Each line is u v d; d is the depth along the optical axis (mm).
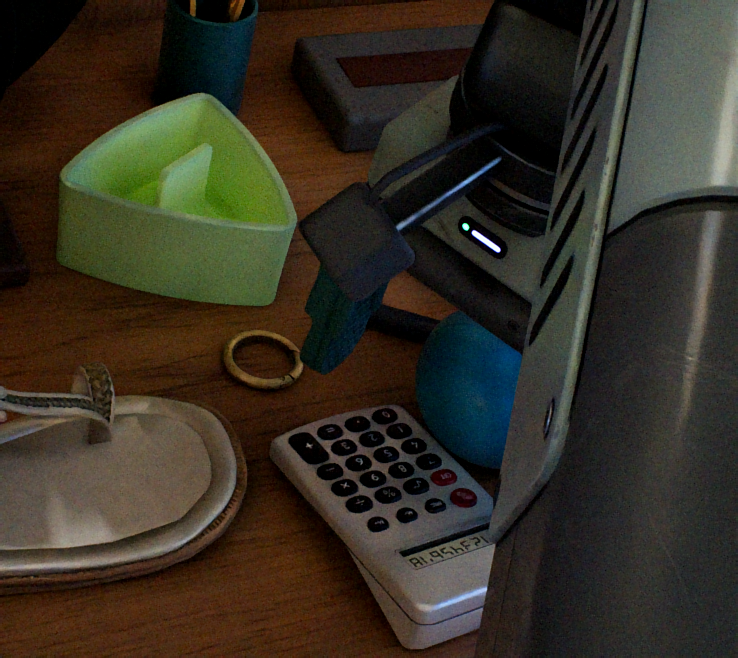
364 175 943
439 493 767
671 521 174
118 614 714
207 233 825
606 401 181
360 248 581
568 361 187
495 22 596
